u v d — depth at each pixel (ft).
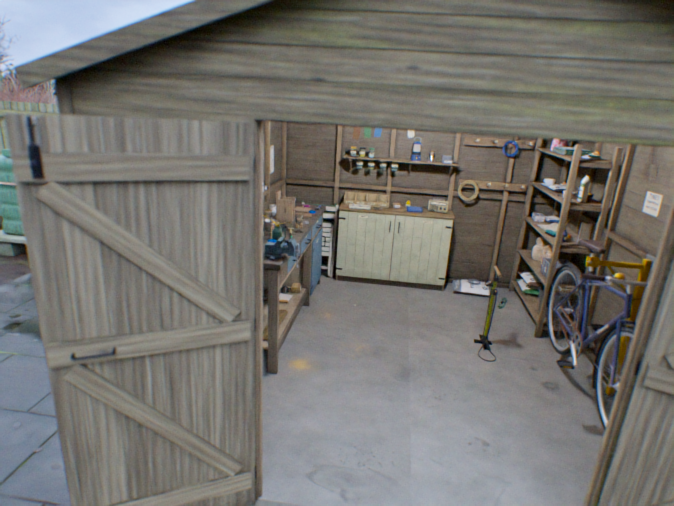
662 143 5.357
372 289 17.264
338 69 5.559
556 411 10.817
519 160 16.725
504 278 18.175
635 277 11.396
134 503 6.829
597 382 9.693
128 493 6.812
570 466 9.151
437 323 14.860
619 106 5.297
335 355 12.641
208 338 6.433
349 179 17.741
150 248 5.757
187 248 5.988
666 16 4.965
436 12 5.235
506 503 8.201
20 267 17.423
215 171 5.748
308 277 15.198
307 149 17.590
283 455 8.999
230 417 7.063
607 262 10.505
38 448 8.819
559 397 11.358
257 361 7.098
